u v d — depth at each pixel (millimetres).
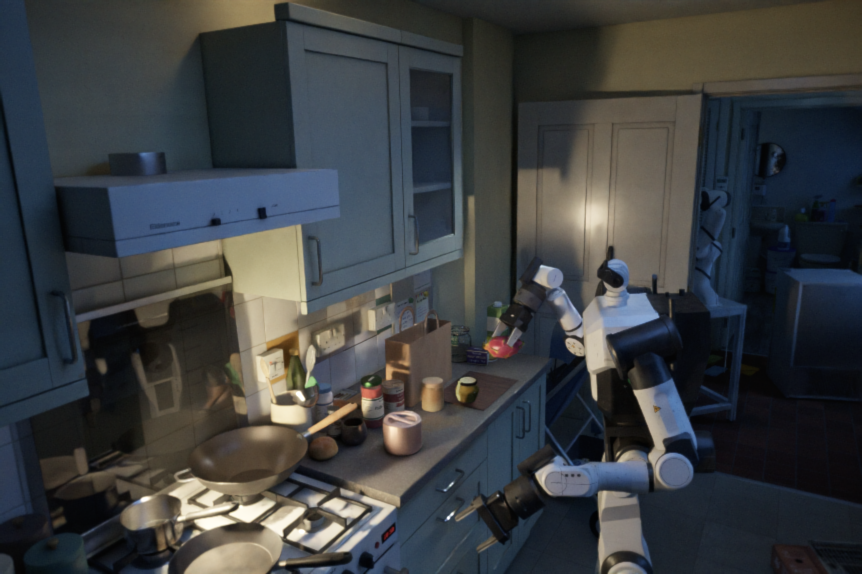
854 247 7030
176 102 1618
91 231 1056
